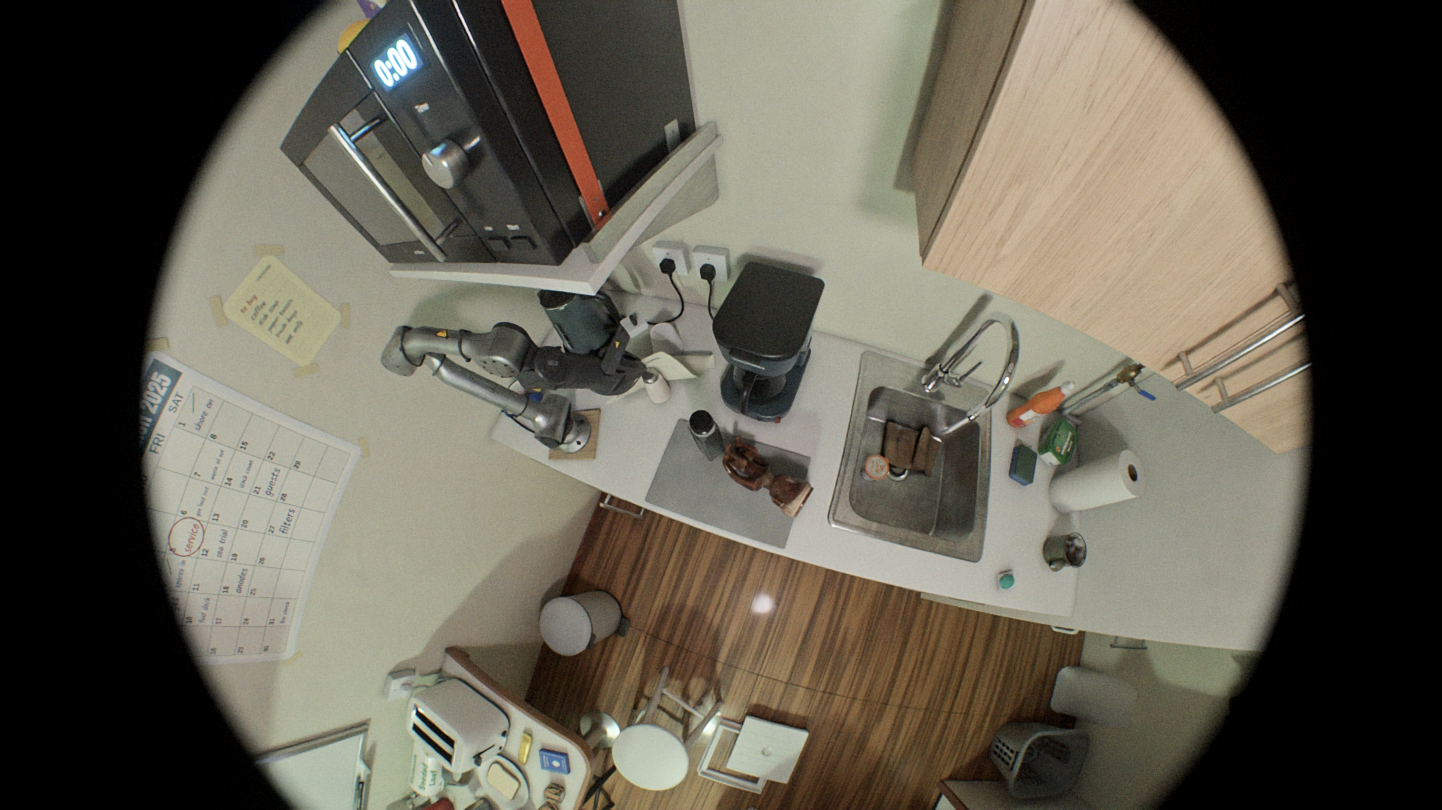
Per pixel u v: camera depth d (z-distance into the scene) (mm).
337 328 358
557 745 605
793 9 236
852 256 610
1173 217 101
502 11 106
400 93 116
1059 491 594
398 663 535
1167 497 347
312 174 192
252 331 213
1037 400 603
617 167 312
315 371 335
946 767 923
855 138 388
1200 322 137
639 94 281
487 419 803
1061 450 614
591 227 317
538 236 260
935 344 737
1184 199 86
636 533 1563
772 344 531
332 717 312
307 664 293
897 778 942
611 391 632
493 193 214
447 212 246
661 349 824
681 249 718
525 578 1104
